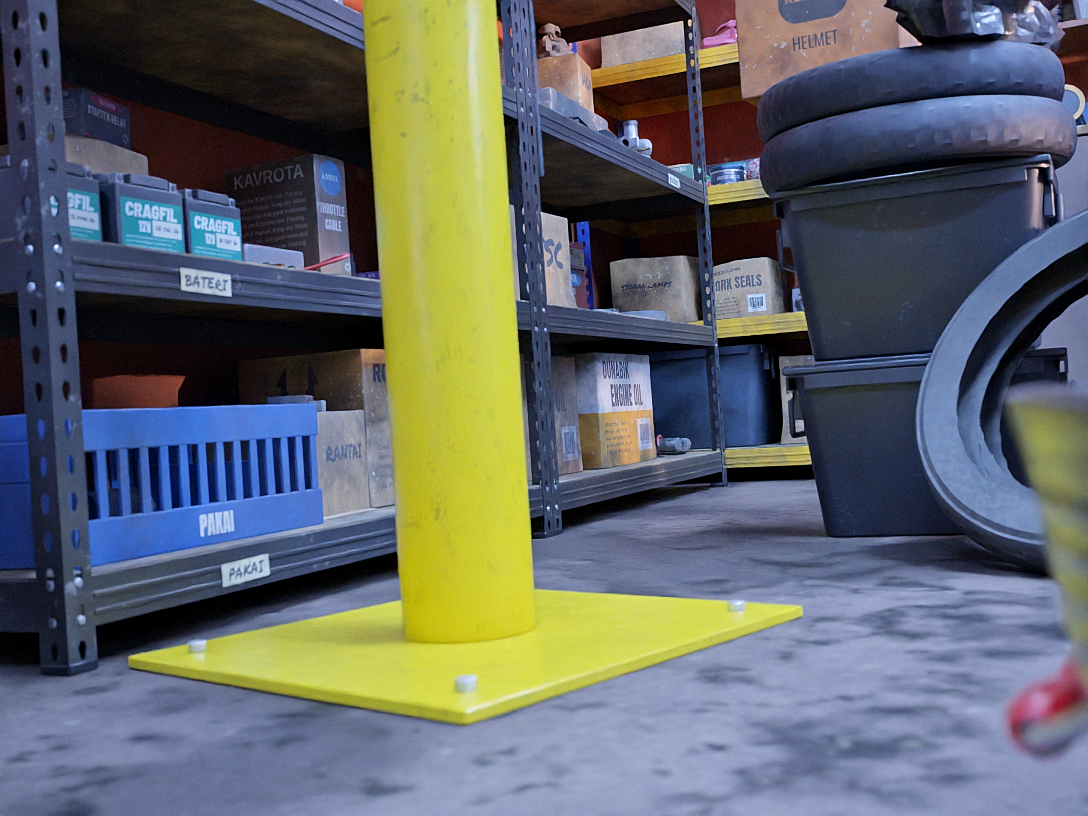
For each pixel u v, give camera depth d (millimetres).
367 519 1769
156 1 1709
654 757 816
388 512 1872
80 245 1294
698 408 3697
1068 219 1710
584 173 3137
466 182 1225
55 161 1267
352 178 2654
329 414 1843
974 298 1749
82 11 1729
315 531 1647
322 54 2000
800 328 3490
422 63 1219
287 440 1745
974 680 972
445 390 1217
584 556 1989
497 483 1229
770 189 2041
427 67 1219
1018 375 1877
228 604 1698
